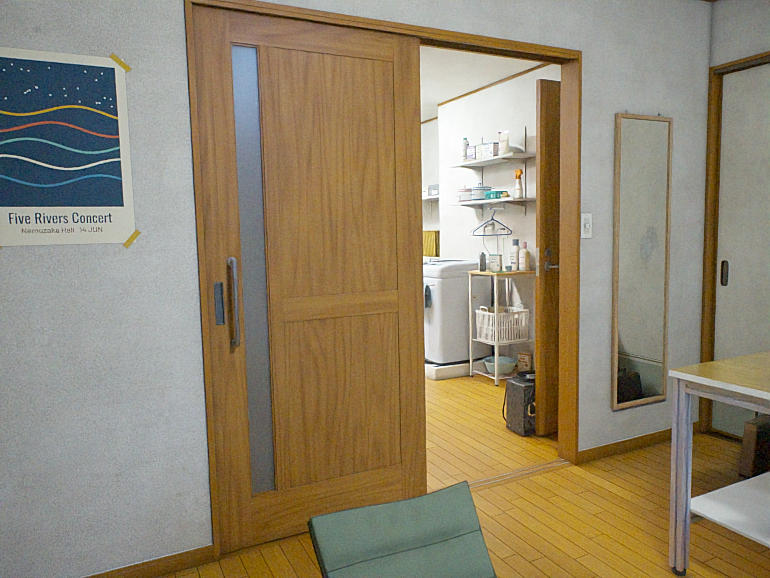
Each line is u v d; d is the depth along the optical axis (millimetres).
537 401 3298
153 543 2038
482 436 3341
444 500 1610
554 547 2174
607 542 2201
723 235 3198
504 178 4778
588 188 2825
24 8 1754
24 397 1830
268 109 2120
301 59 2165
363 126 2296
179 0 1944
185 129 1983
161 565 2047
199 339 2056
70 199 1844
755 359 2067
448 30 2401
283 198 2174
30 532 1866
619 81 2863
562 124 2843
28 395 1834
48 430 1867
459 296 4751
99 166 1874
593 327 2909
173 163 1974
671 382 3205
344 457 2368
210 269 2070
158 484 2030
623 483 2697
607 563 2065
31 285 1816
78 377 1894
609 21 2804
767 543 1750
